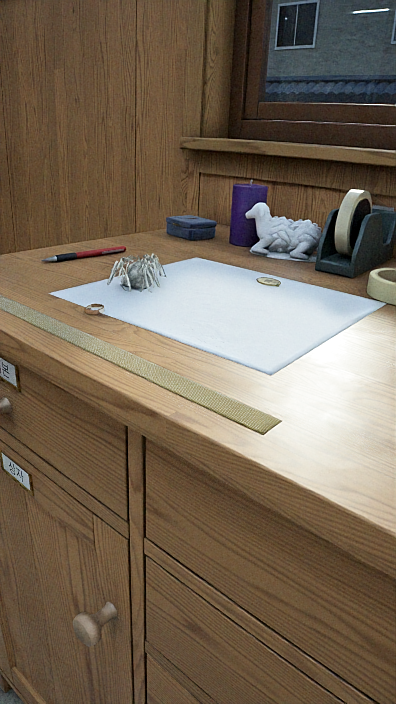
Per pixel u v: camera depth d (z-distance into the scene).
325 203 0.901
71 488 0.499
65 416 0.464
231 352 0.441
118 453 0.422
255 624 0.365
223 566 0.370
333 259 0.720
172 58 1.029
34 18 1.281
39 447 0.521
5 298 0.548
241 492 0.334
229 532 0.354
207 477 0.353
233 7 0.982
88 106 1.239
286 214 0.960
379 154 0.775
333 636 0.315
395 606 0.276
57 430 0.483
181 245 0.841
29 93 1.384
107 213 1.306
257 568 0.345
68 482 0.500
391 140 0.867
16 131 1.477
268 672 0.372
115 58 1.134
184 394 0.367
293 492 0.282
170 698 0.493
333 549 0.295
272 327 0.503
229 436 0.320
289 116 0.990
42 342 0.443
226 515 0.351
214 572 0.380
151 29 1.043
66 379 0.412
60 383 0.421
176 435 0.337
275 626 0.351
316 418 0.345
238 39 1.003
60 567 0.602
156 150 1.132
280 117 1.003
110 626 0.536
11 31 1.360
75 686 0.702
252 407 0.354
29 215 1.555
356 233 0.709
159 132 1.111
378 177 0.818
